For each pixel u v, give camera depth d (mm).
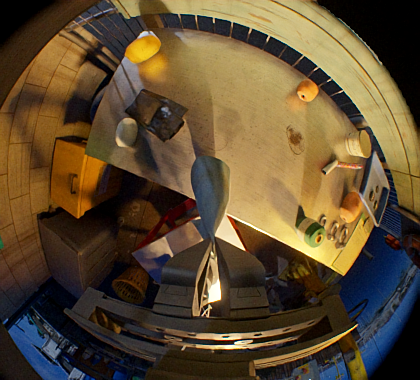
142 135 378
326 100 209
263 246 1360
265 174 359
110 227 1170
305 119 269
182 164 391
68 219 965
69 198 810
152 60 278
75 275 844
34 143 539
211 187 196
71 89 564
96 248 988
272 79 246
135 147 393
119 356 1961
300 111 264
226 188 212
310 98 206
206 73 281
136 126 341
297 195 357
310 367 409
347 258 370
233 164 368
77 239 850
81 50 348
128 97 337
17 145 402
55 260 859
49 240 781
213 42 223
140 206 1432
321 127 259
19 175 513
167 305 59
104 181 1045
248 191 385
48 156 726
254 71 249
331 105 209
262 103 288
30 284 760
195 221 263
